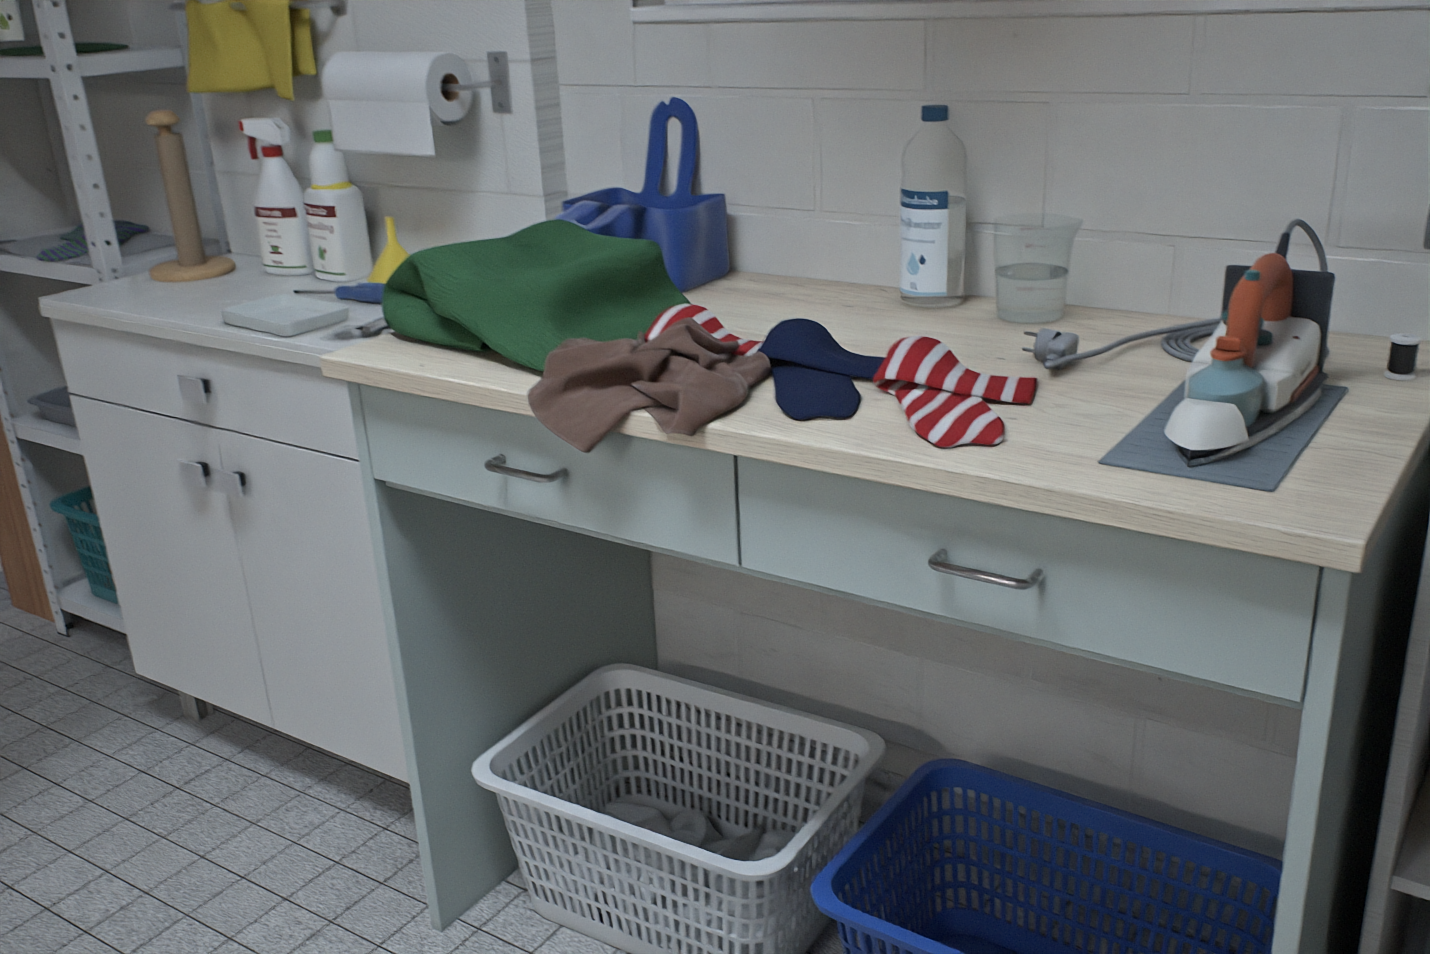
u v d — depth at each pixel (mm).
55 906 2120
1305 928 1236
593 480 1518
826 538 1361
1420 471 1384
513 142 2084
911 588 1323
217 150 2491
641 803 2249
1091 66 1616
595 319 1668
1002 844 1889
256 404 2052
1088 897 1829
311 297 2187
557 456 1537
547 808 1865
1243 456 1203
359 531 2015
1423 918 1491
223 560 2252
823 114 1837
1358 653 1210
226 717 2626
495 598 1984
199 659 2407
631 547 2251
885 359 1426
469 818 2023
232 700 2391
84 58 2320
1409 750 1276
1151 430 1275
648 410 1409
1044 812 1839
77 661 2872
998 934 1925
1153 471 1185
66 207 2870
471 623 1950
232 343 2011
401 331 1708
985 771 1884
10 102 2736
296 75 2289
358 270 2283
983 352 1550
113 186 2813
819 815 1808
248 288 2270
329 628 2146
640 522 1499
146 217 2786
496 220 2160
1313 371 1338
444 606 1896
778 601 2177
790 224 1925
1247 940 1711
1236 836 1858
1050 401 1378
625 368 1460
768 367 1492
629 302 1708
